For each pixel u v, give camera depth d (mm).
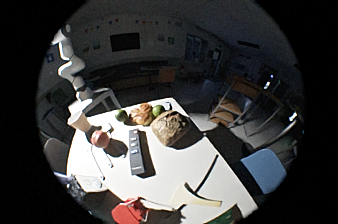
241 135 946
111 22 789
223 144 858
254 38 827
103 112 1227
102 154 166
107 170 133
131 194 95
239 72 3380
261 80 1866
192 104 1660
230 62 3696
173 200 93
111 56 1508
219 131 1057
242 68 2981
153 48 1957
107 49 1302
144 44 1747
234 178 121
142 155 196
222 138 944
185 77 3414
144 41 1679
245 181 156
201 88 2561
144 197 97
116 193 82
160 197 103
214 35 2191
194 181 144
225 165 171
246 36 1030
